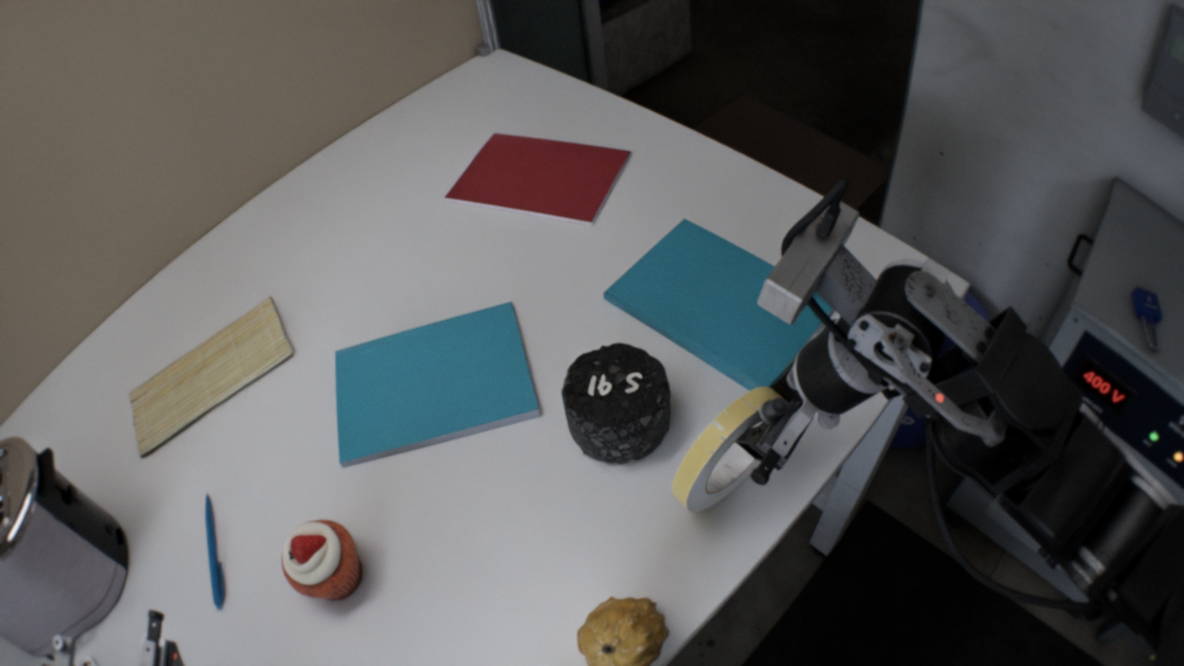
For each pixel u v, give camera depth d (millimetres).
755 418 541
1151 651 986
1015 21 922
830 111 2252
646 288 761
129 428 734
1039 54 927
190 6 716
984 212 1253
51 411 768
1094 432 321
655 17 2268
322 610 586
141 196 819
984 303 1400
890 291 380
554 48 1759
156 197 841
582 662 543
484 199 886
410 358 737
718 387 690
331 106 994
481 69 1112
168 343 813
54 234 727
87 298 821
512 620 571
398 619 577
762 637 1274
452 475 661
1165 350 723
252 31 814
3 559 442
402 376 723
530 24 1649
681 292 753
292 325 802
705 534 601
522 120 999
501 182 903
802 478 622
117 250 829
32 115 611
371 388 718
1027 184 1125
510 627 567
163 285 886
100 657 553
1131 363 759
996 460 373
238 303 838
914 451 1471
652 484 636
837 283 391
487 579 595
